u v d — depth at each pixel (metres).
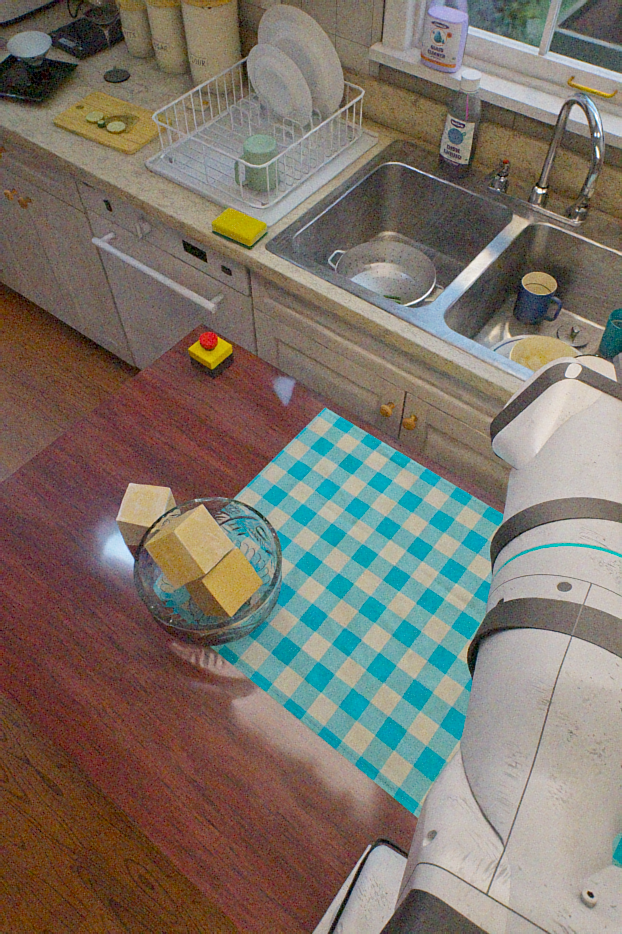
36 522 1.308
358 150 1.757
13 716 1.865
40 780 1.775
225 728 1.094
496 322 1.685
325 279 1.488
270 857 0.994
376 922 0.587
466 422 1.499
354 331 1.540
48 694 1.126
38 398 2.499
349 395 1.713
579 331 1.631
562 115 1.450
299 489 1.347
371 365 1.574
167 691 1.127
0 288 2.831
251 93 1.749
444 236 1.788
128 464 1.383
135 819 1.022
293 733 1.089
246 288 1.675
